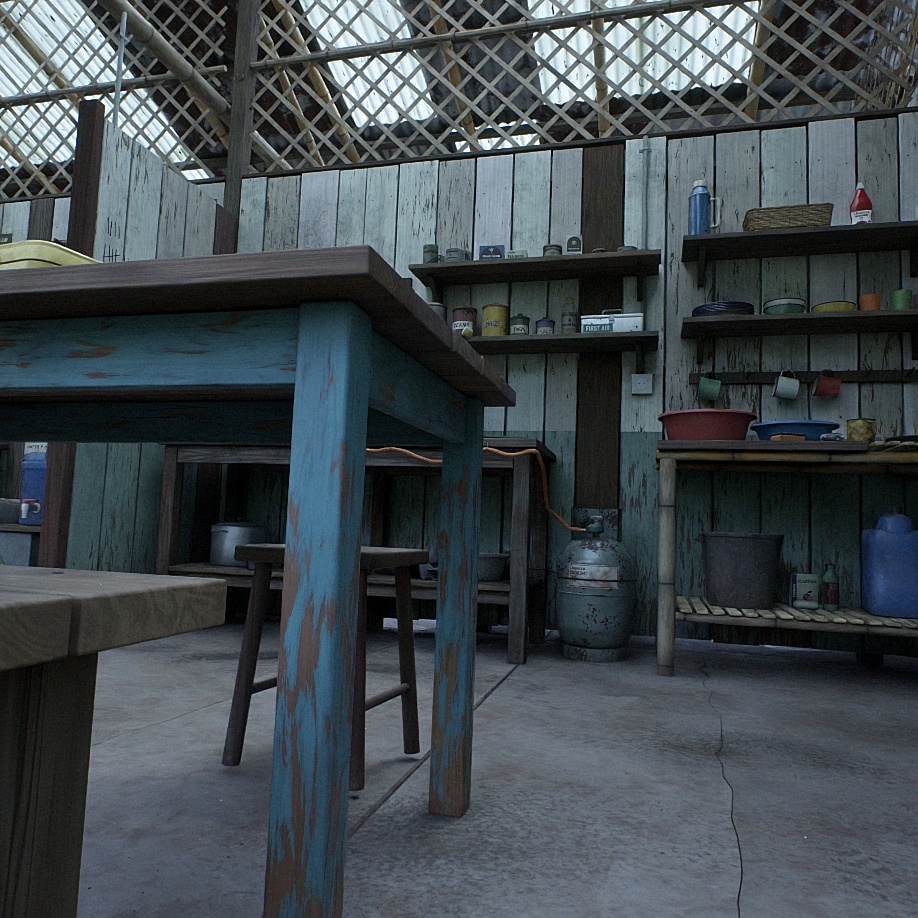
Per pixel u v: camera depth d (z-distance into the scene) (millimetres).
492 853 1054
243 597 3401
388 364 871
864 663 2786
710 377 2908
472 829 1135
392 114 5044
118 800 1195
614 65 4486
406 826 1135
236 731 1340
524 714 1839
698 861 1054
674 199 3060
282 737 692
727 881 997
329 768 684
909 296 2646
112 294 740
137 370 795
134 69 4920
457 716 1193
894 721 1912
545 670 2414
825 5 3997
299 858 676
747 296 2944
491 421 3172
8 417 1522
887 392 2775
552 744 1594
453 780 1185
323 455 710
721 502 2892
